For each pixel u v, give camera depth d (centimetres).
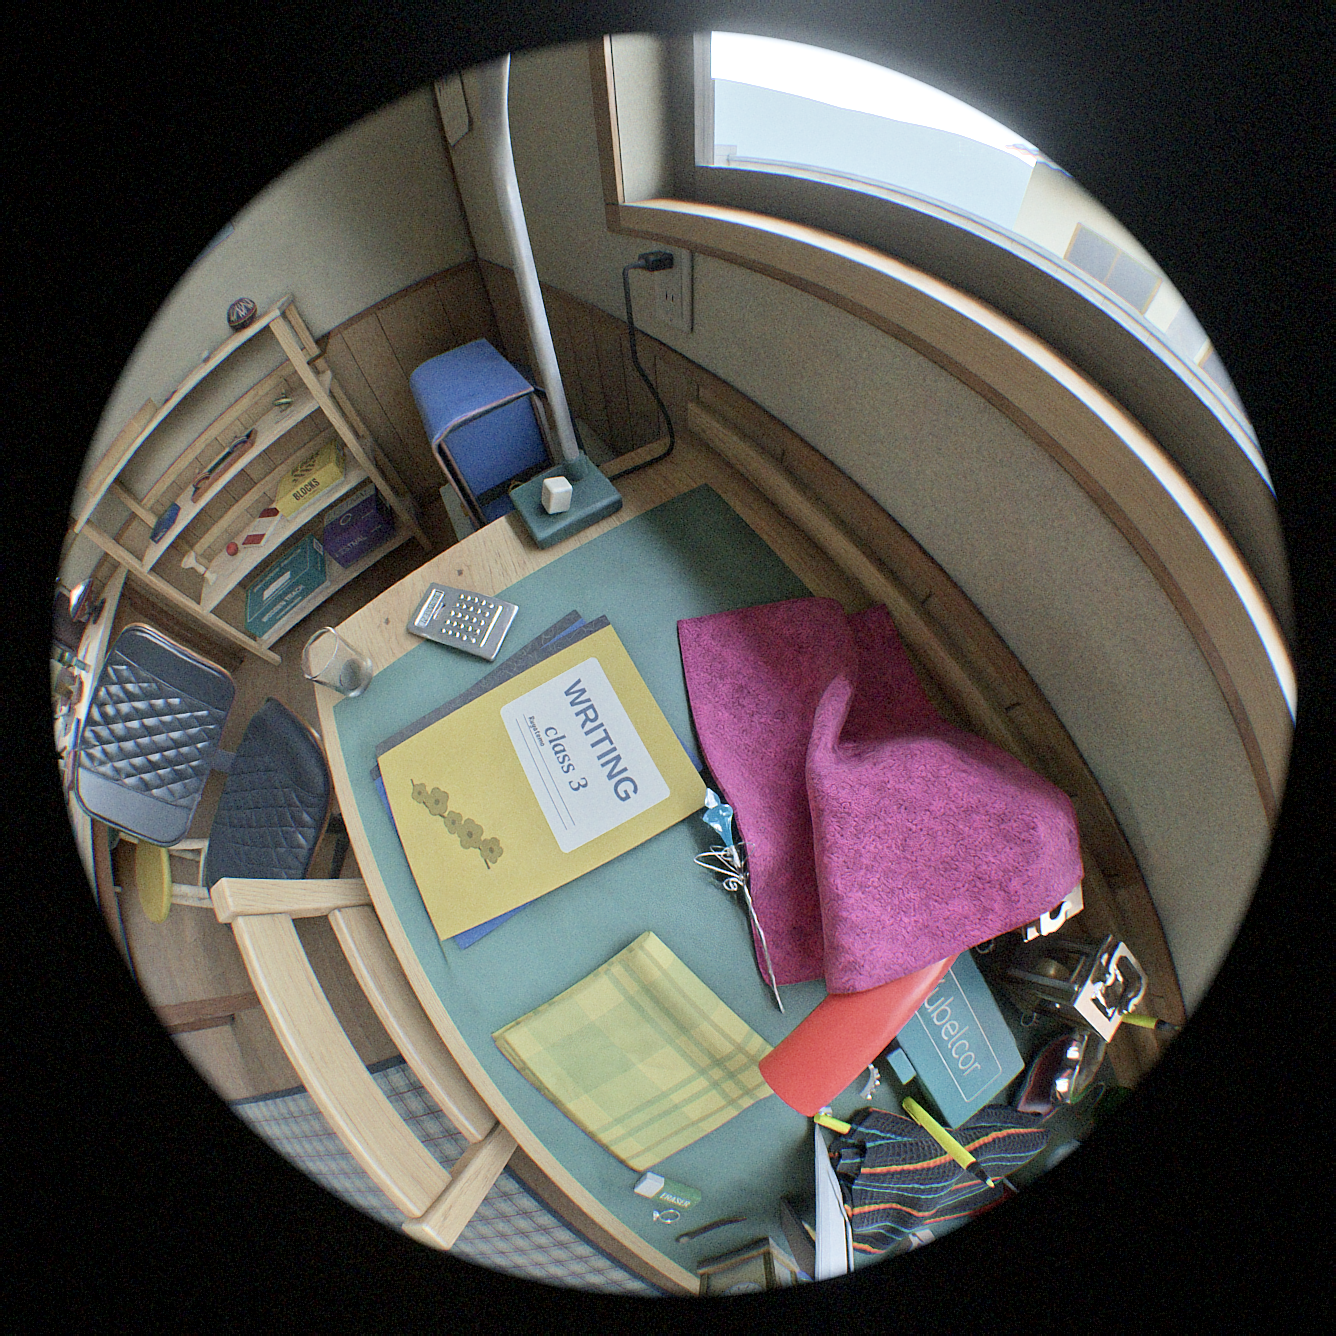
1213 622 9.8
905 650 36.4
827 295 22.1
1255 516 7.1
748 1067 21.9
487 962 26.6
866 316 20.9
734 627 37.2
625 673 34.9
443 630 36.7
